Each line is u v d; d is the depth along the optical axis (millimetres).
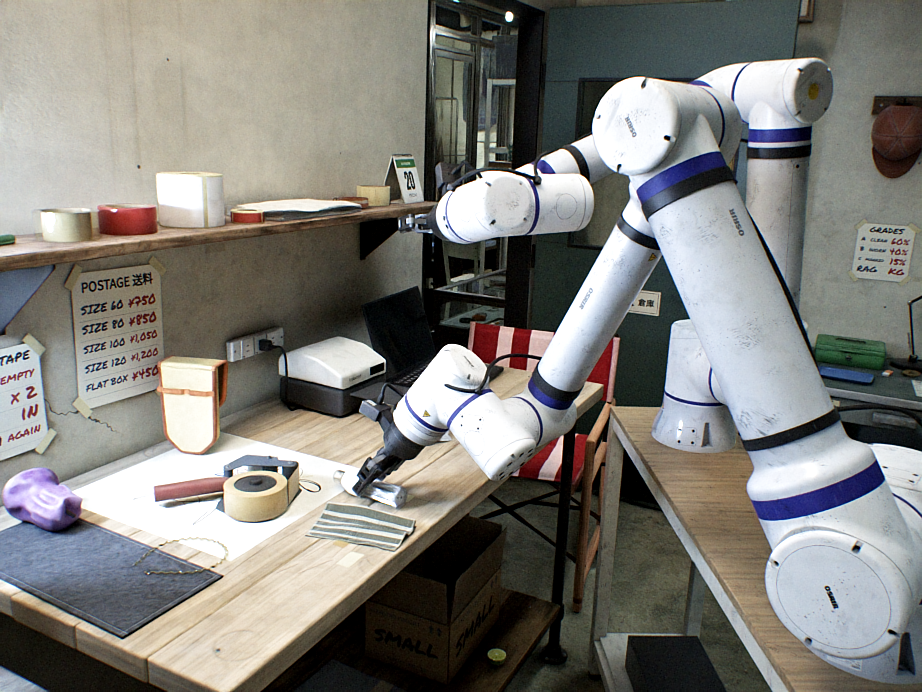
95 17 1447
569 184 1338
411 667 2048
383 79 2279
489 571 2163
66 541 1302
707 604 2755
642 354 3317
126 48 1514
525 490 3592
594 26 3124
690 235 981
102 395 1580
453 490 1551
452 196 1342
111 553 1271
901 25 2955
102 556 1261
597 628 2301
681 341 1850
